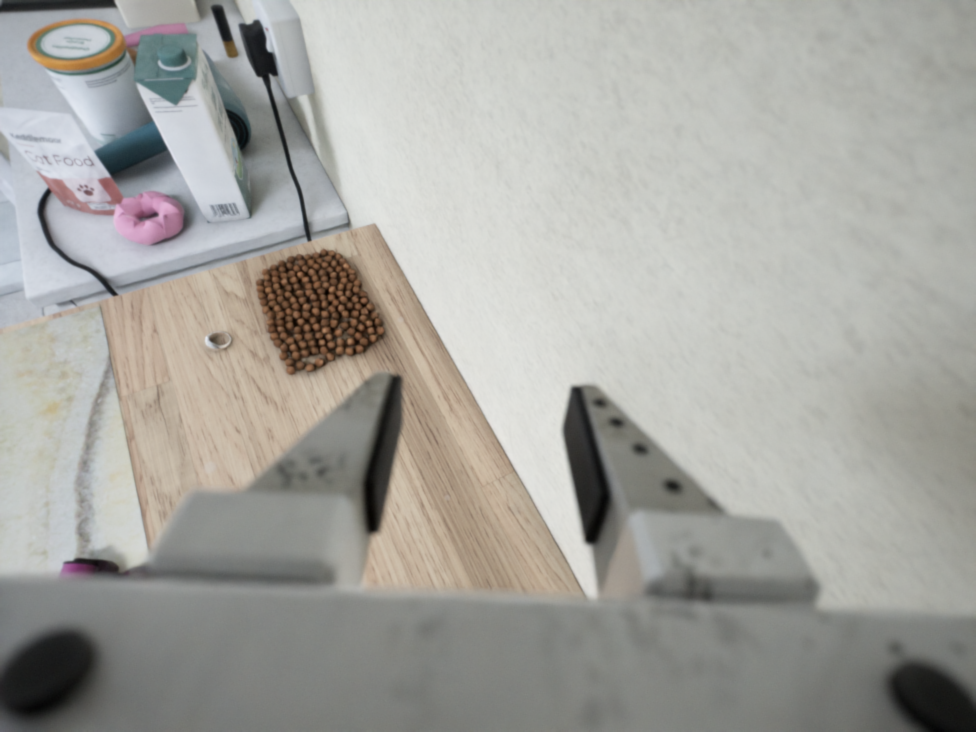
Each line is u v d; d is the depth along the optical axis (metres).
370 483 0.074
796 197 0.127
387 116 0.393
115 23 0.883
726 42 0.128
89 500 0.389
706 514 0.065
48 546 0.370
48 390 0.431
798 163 0.123
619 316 0.214
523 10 0.196
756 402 0.163
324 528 0.058
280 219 0.681
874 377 0.126
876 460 0.133
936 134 0.098
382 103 0.392
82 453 0.407
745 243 0.145
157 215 0.664
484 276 0.335
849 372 0.131
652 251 0.181
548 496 0.383
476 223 0.314
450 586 0.382
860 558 0.149
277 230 0.671
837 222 0.120
